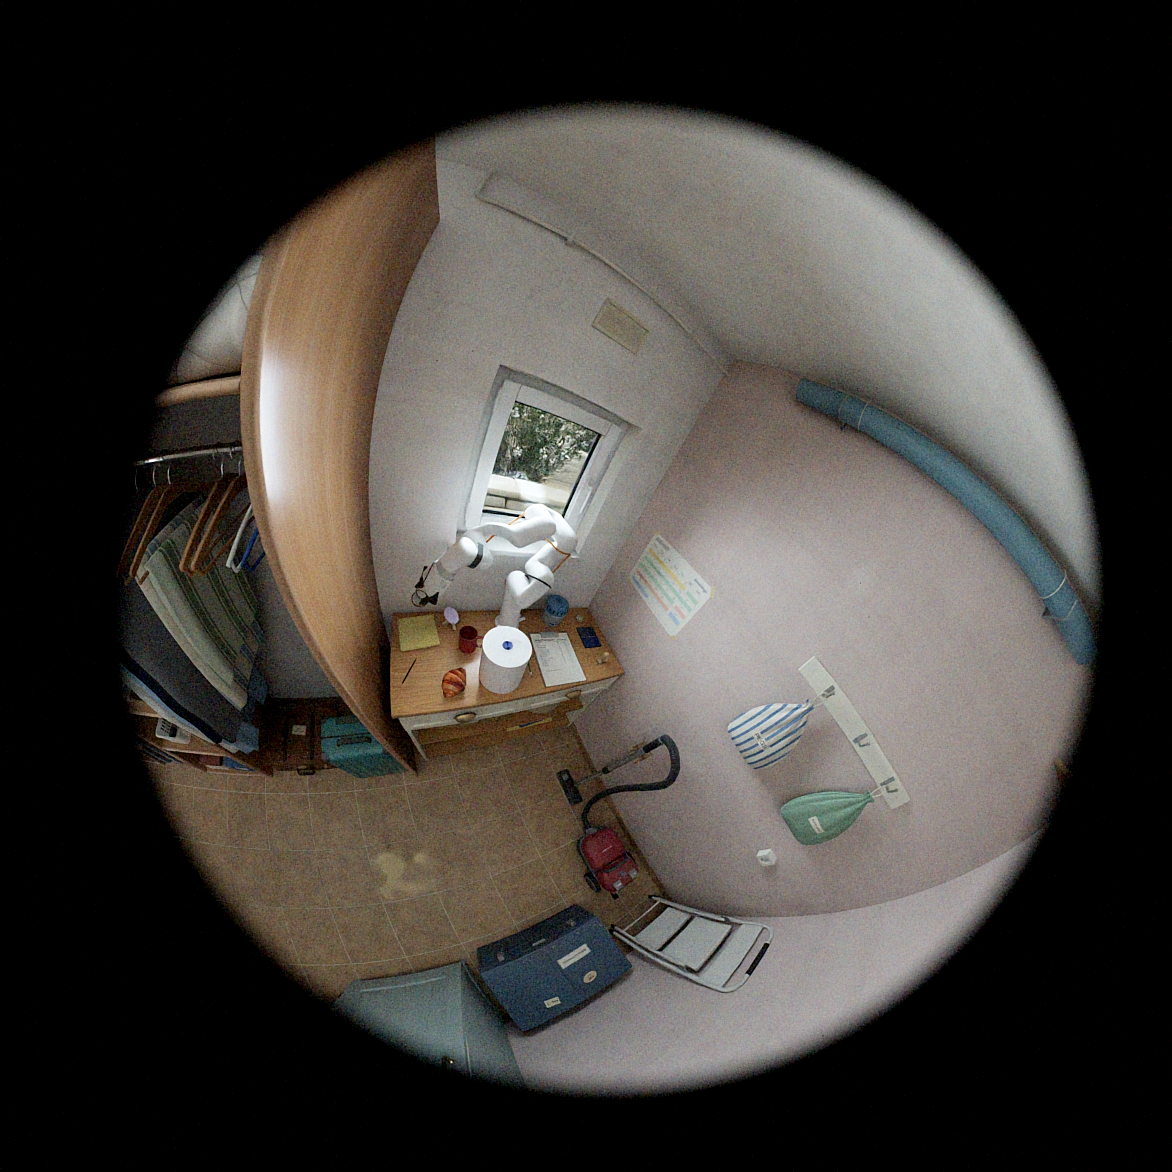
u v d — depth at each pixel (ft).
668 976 1.150
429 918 1.495
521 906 2.395
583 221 0.709
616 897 3.017
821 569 2.044
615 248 1.017
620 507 3.777
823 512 1.976
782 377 2.004
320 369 0.415
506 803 3.936
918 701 1.155
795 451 2.114
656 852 3.614
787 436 2.151
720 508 2.964
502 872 2.812
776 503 2.385
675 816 3.371
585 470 3.356
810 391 1.592
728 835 2.568
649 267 1.249
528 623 4.154
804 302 0.812
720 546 2.999
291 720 2.115
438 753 3.798
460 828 3.121
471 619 3.618
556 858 3.434
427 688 2.521
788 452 2.181
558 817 4.158
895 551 1.416
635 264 1.201
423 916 1.472
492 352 1.534
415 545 2.548
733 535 2.848
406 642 2.726
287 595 0.636
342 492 1.157
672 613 3.614
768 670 2.500
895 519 1.380
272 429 0.296
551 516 2.873
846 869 1.156
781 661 2.385
